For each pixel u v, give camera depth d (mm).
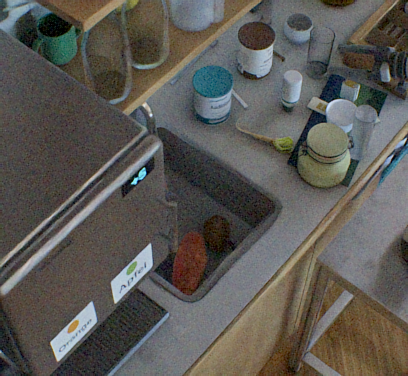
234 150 2159
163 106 2236
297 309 2576
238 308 1913
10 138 1374
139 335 1838
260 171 2124
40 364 1476
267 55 2220
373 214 2217
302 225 2037
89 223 1324
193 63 2322
